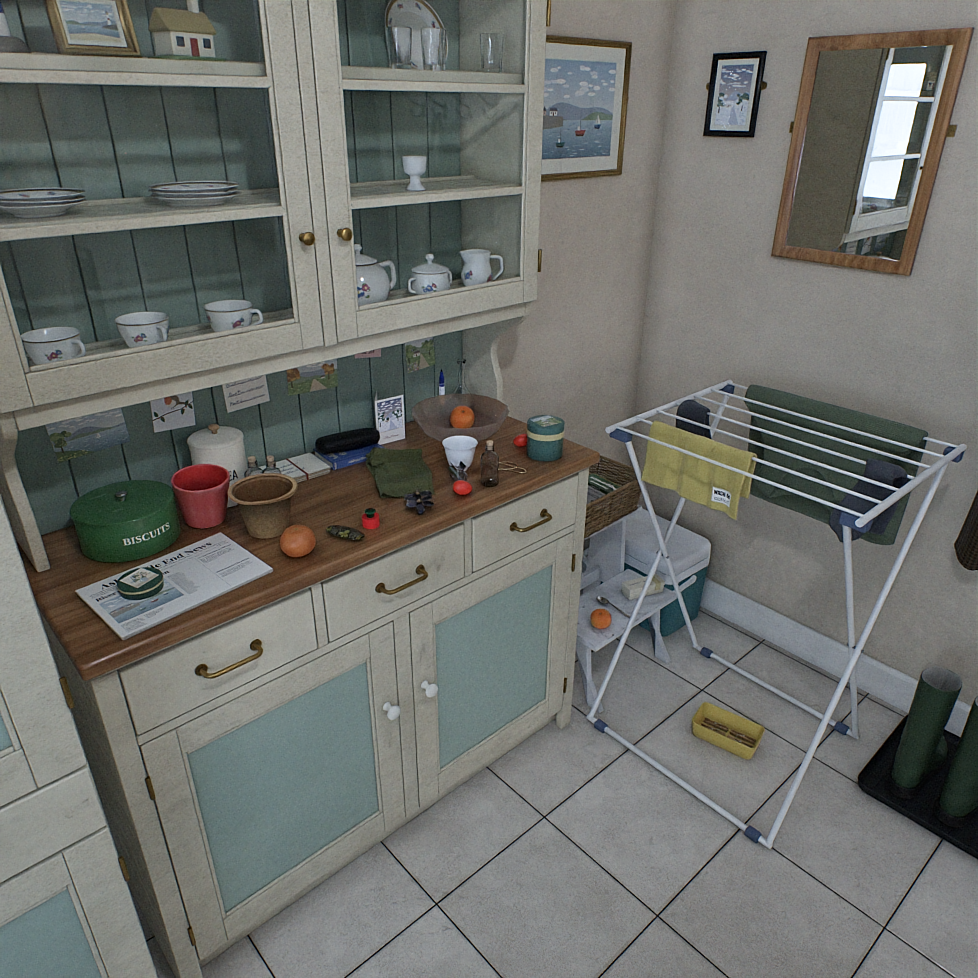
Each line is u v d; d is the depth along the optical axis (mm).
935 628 2145
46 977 1161
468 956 1613
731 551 2595
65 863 1106
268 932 1658
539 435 1737
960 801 1860
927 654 2186
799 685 2377
